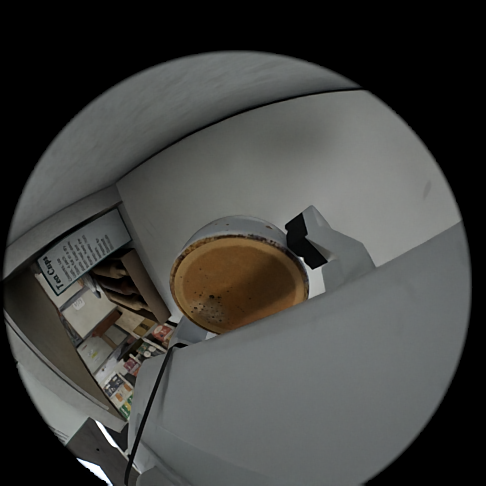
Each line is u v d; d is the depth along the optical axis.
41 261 0.211
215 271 0.082
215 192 0.160
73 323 2.698
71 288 2.645
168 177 0.172
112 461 2.548
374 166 0.087
